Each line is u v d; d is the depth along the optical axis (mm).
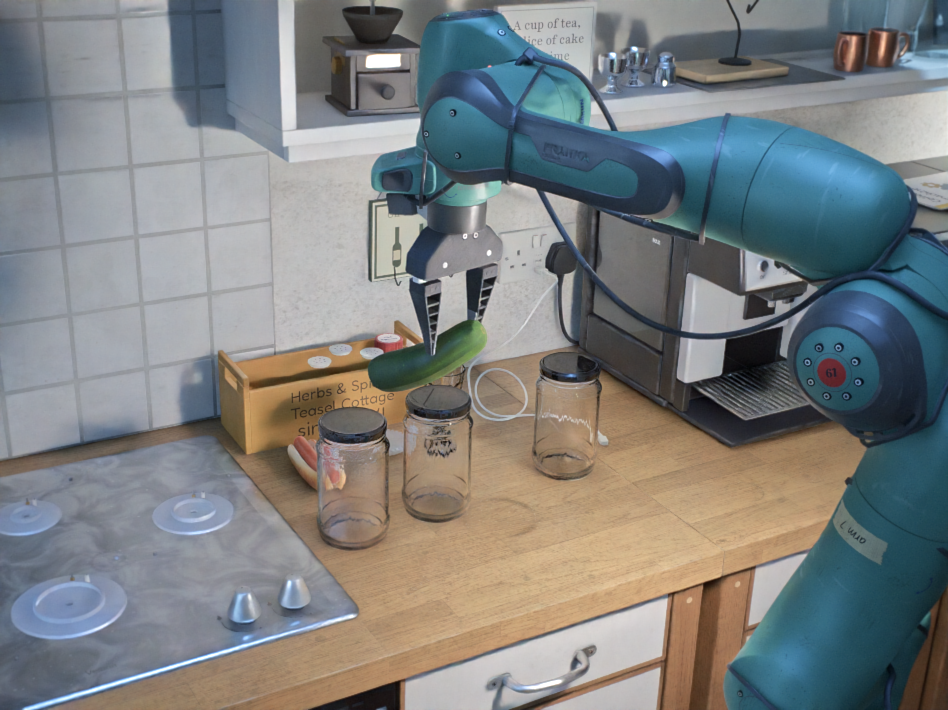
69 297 1761
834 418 1020
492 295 2124
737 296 1946
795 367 1019
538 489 1769
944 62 2192
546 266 2140
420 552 1612
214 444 1848
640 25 2068
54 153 1682
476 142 1128
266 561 1574
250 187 1834
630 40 2068
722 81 1956
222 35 1736
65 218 1719
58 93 1657
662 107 1894
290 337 1962
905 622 1103
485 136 1123
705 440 1922
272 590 1517
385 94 1682
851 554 1095
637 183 1073
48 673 1364
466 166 1146
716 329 1936
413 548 1620
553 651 1569
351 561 1589
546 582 1559
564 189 1109
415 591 1533
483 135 1124
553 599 1526
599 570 1587
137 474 1764
